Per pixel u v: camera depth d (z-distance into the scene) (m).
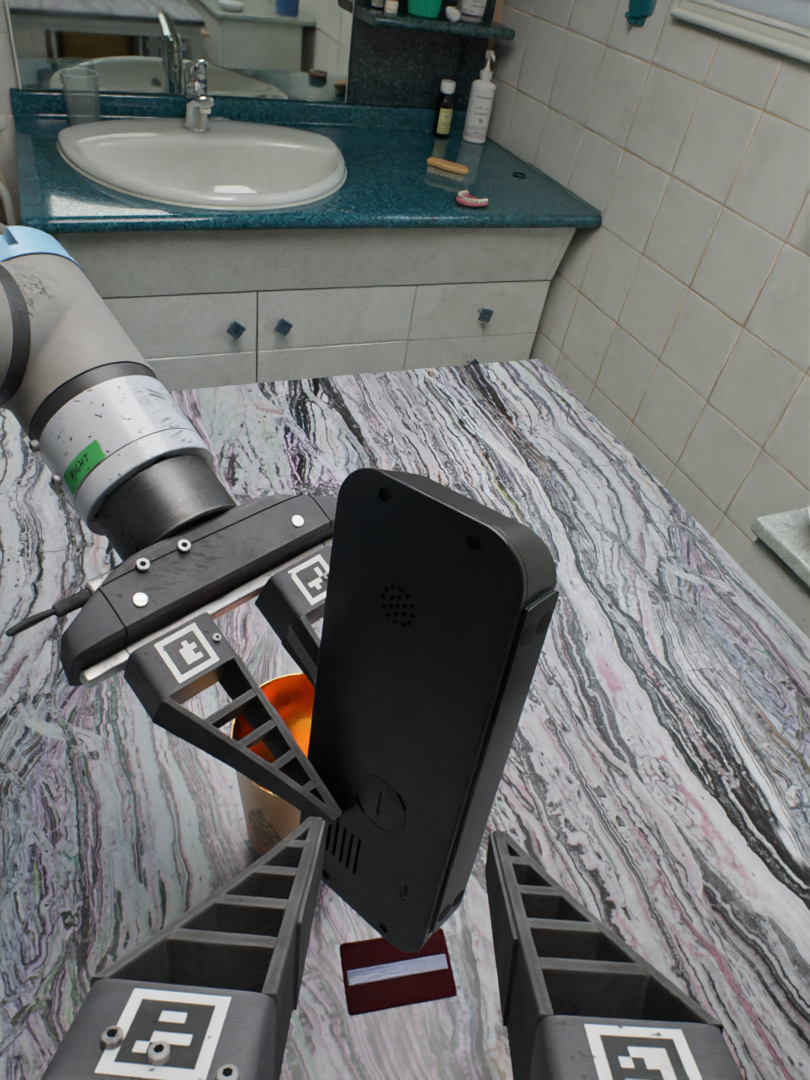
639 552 0.709
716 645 0.633
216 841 0.451
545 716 0.554
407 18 1.537
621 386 1.570
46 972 0.385
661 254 1.397
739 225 1.222
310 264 1.415
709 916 0.458
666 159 1.343
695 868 0.481
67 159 1.336
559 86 1.582
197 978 0.149
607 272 1.548
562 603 0.644
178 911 0.418
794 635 0.655
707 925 0.454
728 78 1.187
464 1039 0.391
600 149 1.500
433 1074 0.377
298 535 0.316
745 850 0.495
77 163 1.304
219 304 1.417
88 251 1.234
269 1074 0.130
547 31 1.585
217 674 0.295
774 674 0.617
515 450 0.806
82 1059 0.116
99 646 0.264
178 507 0.294
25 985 0.379
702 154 1.265
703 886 0.472
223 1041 0.122
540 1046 0.130
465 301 1.628
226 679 0.302
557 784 0.513
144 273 1.309
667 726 0.562
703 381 1.356
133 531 0.294
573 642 0.612
